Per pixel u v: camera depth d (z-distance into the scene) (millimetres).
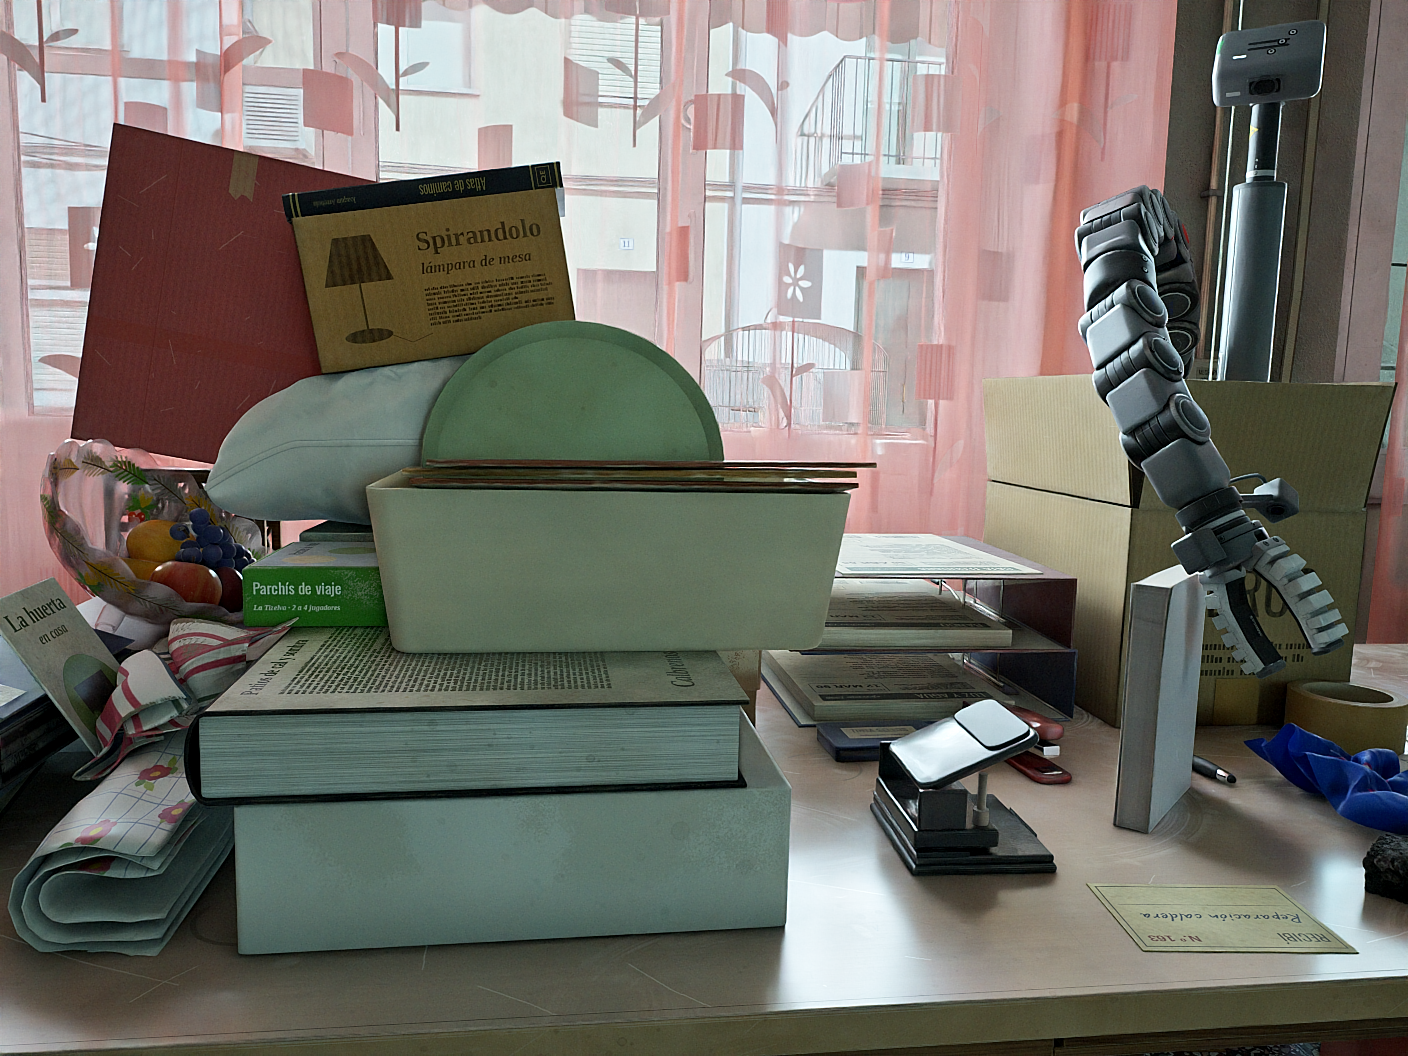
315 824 571
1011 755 704
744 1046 537
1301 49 1041
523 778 590
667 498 684
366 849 577
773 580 708
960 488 1440
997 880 693
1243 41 1077
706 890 611
